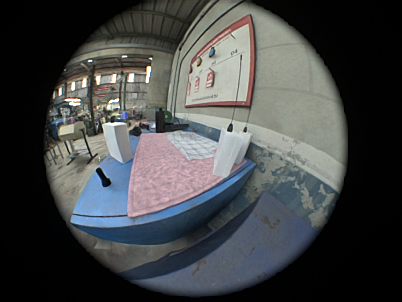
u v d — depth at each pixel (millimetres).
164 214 72
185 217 96
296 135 112
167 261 59
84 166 629
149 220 59
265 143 203
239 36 128
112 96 6446
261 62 135
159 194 95
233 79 252
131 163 145
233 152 124
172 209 81
